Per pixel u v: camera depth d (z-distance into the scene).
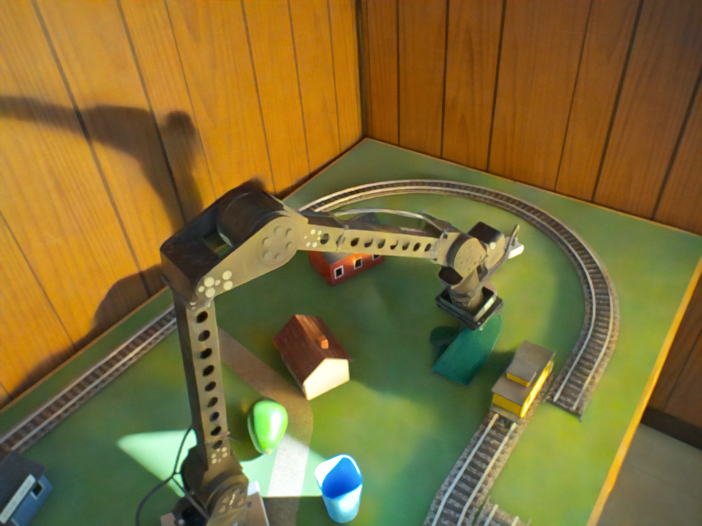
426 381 1.134
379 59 1.715
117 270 1.289
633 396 1.079
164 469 1.025
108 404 1.140
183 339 0.658
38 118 1.032
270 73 1.464
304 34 1.516
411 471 0.993
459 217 1.530
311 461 1.019
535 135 1.552
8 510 0.911
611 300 1.251
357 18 1.661
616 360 1.144
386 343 1.215
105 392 1.163
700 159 1.338
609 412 1.056
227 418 1.098
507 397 0.983
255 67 1.415
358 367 1.171
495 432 1.033
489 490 0.959
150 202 1.298
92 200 1.177
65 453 1.062
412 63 1.655
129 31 1.115
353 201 1.609
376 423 1.069
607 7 1.277
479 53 1.516
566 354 1.163
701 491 1.709
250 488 0.968
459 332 1.136
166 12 1.166
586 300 1.265
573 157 1.522
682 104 1.296
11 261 1.083
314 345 1.092
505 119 1.578
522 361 1.016
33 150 1.045
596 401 1.075
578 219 1.492
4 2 0.925
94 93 1.101
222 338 1.254
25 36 0.968
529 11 1.381
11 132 1.003
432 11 1.529
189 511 0.850
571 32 1.351
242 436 1.066
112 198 1.214
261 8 1.365
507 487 0.961
